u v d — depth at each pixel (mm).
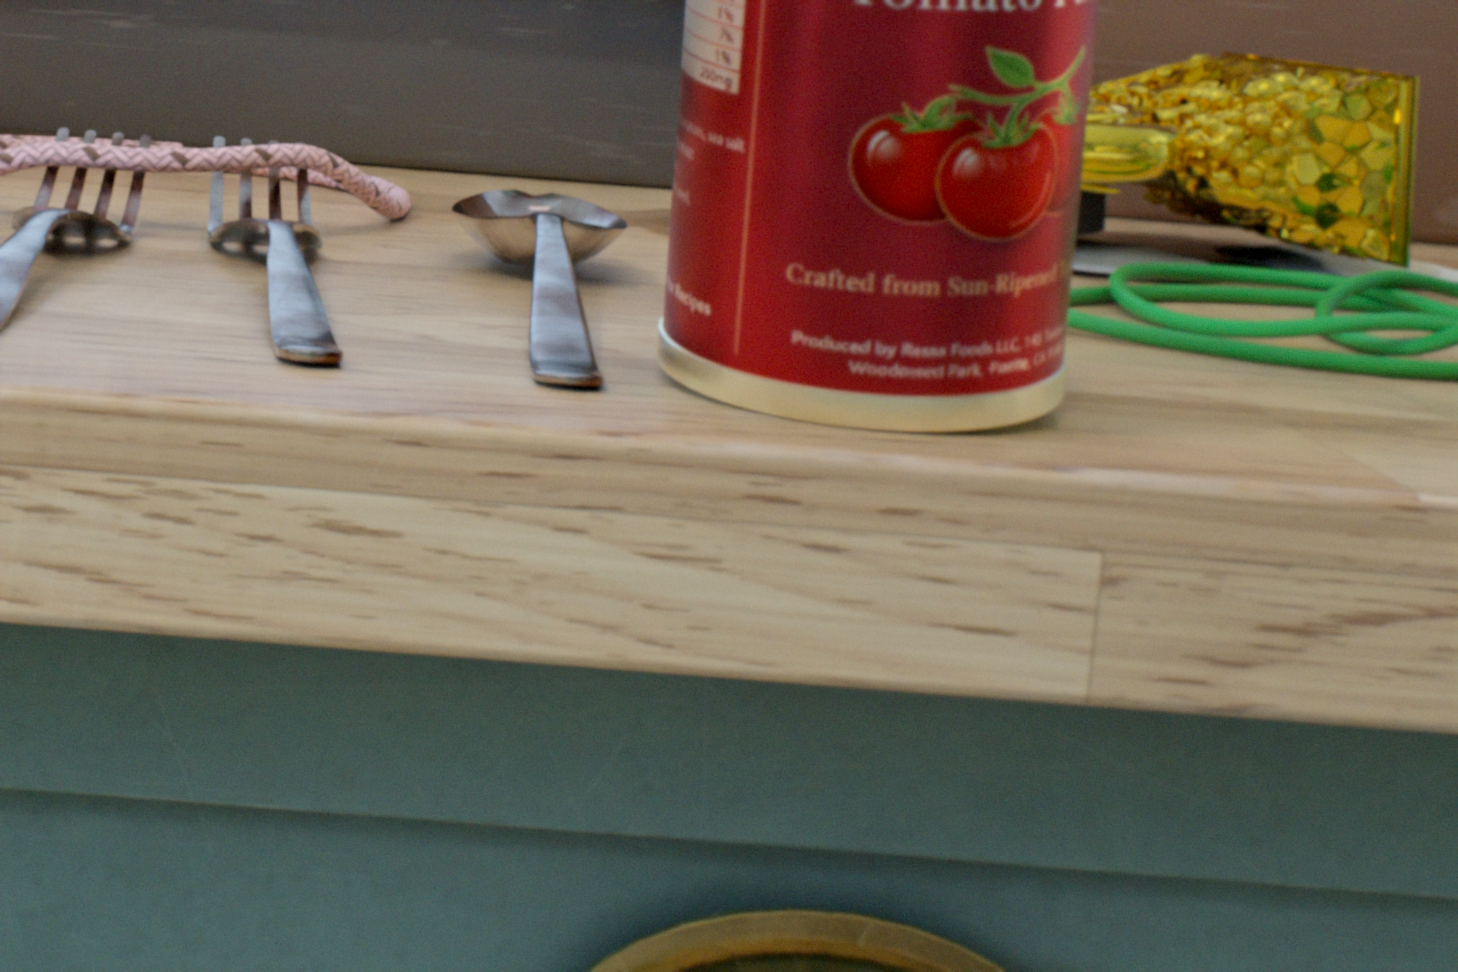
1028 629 509
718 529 507
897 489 507
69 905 561
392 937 563
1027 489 507
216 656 549
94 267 645
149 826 560
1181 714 553
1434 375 638
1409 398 613
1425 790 555
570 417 516
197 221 735
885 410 526
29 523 505
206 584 507
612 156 891
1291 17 907
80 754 550
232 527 506
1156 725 553
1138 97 851
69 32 878
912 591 509
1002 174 521
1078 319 662
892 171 518
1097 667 510
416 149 890
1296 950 565
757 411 537
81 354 538
